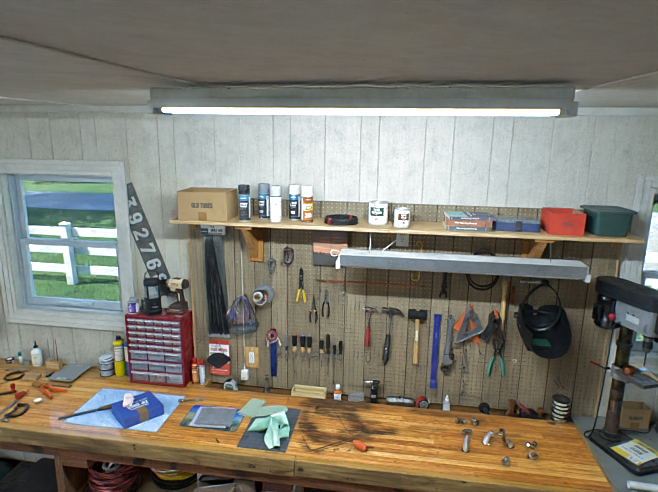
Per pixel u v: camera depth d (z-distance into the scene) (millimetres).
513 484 2249
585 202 2606
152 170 2952
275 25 663
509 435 2613
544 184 2617
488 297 2770
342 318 2937
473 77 1242
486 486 2261
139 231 3048
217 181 2902
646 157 2510
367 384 3005
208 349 3128
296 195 2708
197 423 2657
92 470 2751
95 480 2714
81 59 967
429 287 2812
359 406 2871
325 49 850
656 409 2783
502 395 2883
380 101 1369
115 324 3212
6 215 3182
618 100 1988
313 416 2765
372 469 2338
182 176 2930
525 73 1148
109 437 2554
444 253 2755
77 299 3315
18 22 665
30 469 3210
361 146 2725
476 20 619
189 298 3100
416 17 607
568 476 2305
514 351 2814
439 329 2856
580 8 555
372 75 1225
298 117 2746
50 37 771
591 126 2520
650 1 523
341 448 2488
